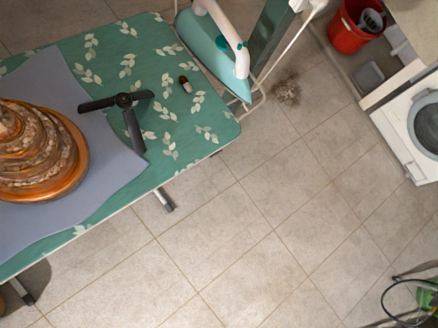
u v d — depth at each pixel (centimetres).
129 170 73.2
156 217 156.5
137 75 78.3
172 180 163.1
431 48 164.7
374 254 206.1
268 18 83.9
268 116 193.7
